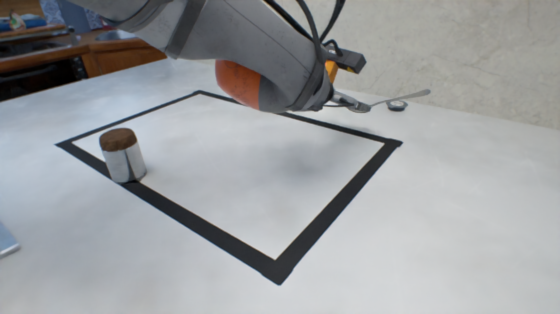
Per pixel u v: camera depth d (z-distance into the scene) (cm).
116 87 126.0
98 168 72.7
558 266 44.8
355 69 57.5
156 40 36.3
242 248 50.1
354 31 102.7
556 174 64.3
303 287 43.6
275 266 46.8
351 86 112.0
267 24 39.1
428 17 88.2
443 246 49.0
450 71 90.8
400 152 74.2
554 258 46.1
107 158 63.4
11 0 177.9
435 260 46.7
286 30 41.1
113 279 45.7
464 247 48.6
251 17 37.8
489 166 67.8
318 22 108.9
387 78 102.9
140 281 45.3
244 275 45.6
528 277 43.5
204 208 59.0
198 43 36.9
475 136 79.8
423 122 87.9
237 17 36.9
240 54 38.9
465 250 48.1
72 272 47.1
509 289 42.0
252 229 53.8
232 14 36.5
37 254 50.4
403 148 75.8
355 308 40.6
